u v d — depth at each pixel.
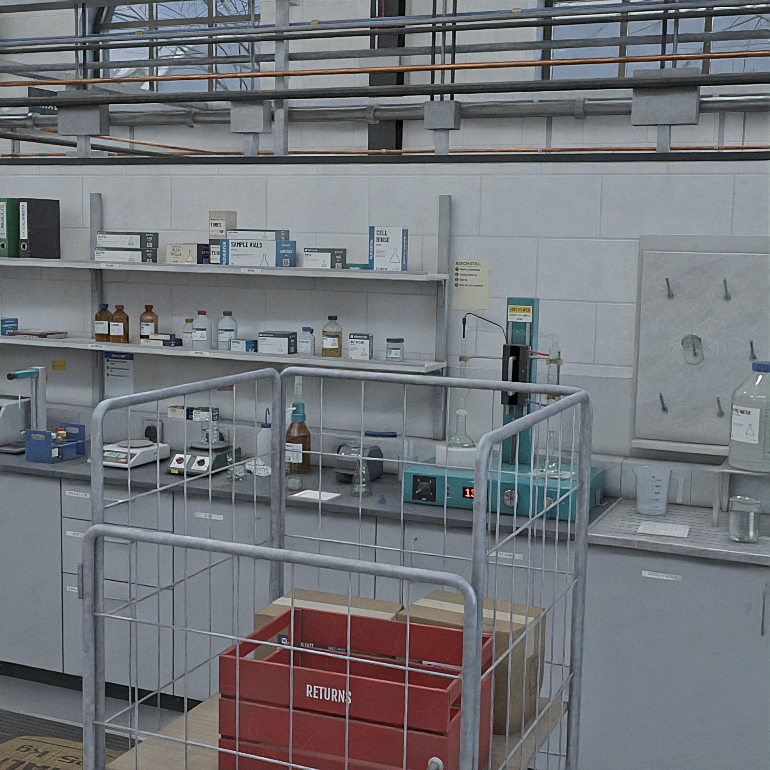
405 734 1.758
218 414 4.829
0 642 4.631
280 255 4.484
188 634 4.268
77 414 5.013
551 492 3.764
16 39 5.227
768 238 3.933
